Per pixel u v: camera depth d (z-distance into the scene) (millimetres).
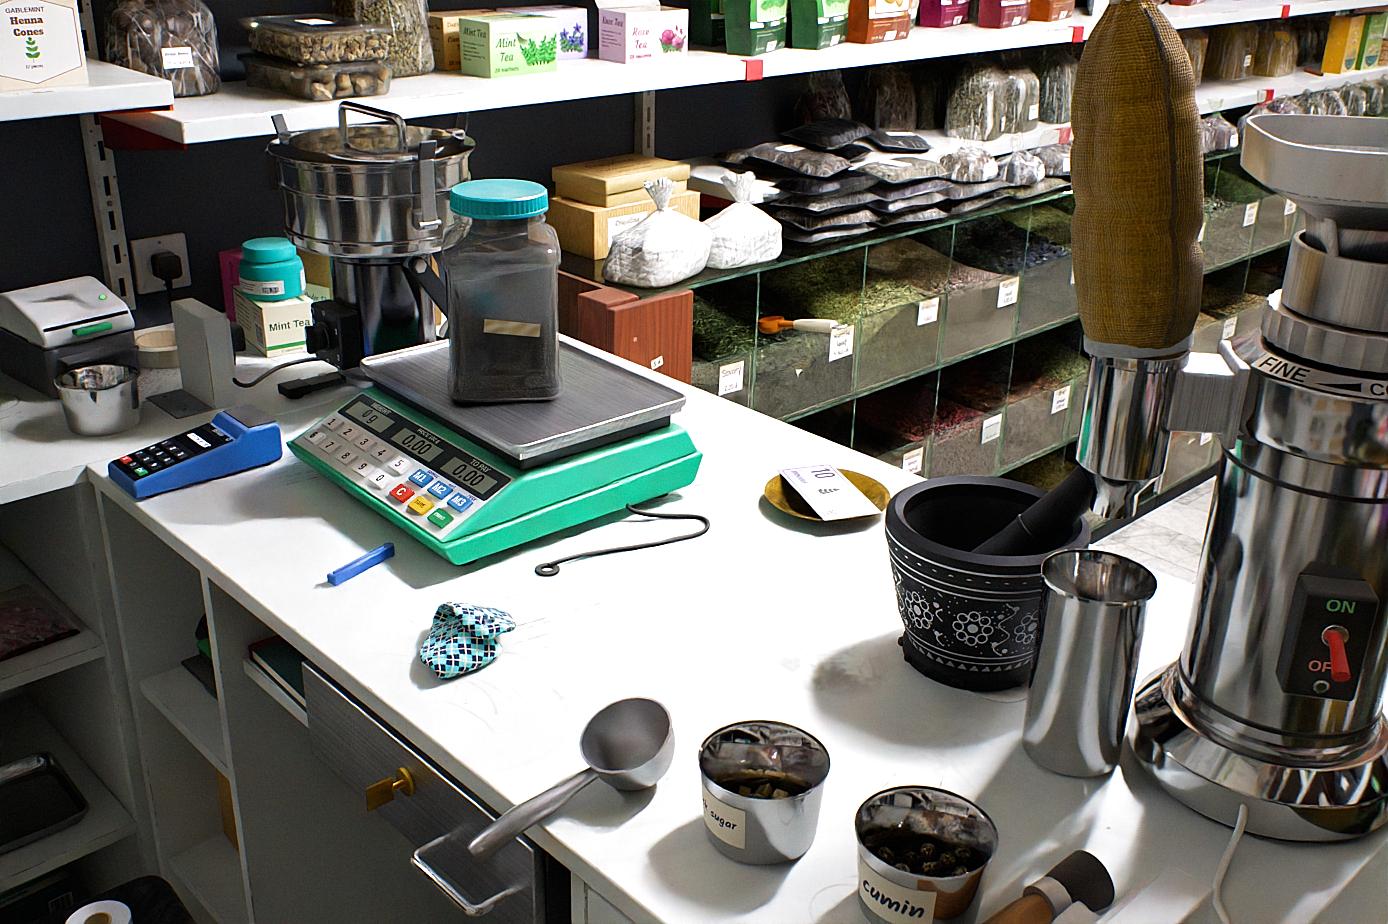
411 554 1415
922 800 974
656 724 1088
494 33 2074
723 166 2636
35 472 1577
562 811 1039
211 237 2094
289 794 1578
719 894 959
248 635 1472
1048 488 3426
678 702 1177
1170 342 947
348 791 1639
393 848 1721
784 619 1312
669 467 1521
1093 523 3551
